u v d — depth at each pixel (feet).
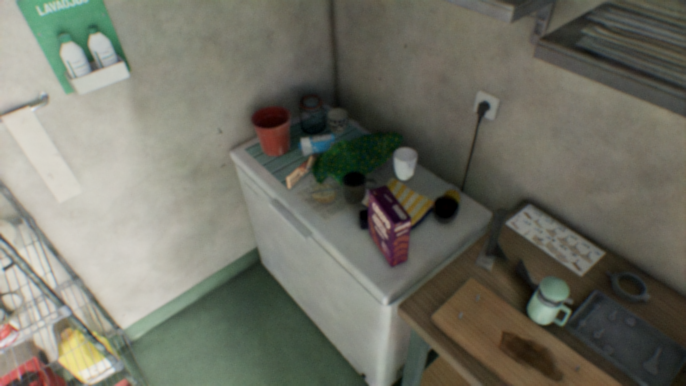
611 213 4.267
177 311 7.462
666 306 3.982
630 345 3.727
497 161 5.123
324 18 6.188
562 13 3.716
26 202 4.857
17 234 4.982
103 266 6.009
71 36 4.262
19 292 4.103
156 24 4.745
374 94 6.375
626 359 3.643
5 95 4.177
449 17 4.668
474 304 3.998
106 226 5.701
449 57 4.936
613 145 3.922
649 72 2.365
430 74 5.297
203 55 5.301
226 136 6.190
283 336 7.052
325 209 5.205
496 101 4.676
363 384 6.443
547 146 4.482
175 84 5.267
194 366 6.755
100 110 4.851
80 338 5.646
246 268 8.050
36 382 5.733
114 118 5.003
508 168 5.042
